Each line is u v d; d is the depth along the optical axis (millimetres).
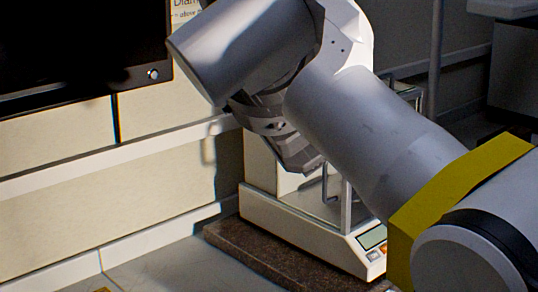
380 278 957
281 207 1026
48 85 758
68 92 783
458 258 288
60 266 899
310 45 479
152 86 989
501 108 1775
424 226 327
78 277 930
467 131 1724
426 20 1577
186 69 436
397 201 358
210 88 422
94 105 909
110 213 976
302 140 589
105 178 954
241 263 1031
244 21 425
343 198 922
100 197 954
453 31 1695
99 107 917
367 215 1003
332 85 391
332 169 1148
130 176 993
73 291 906
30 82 735
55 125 862
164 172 1048
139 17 846
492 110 1797
